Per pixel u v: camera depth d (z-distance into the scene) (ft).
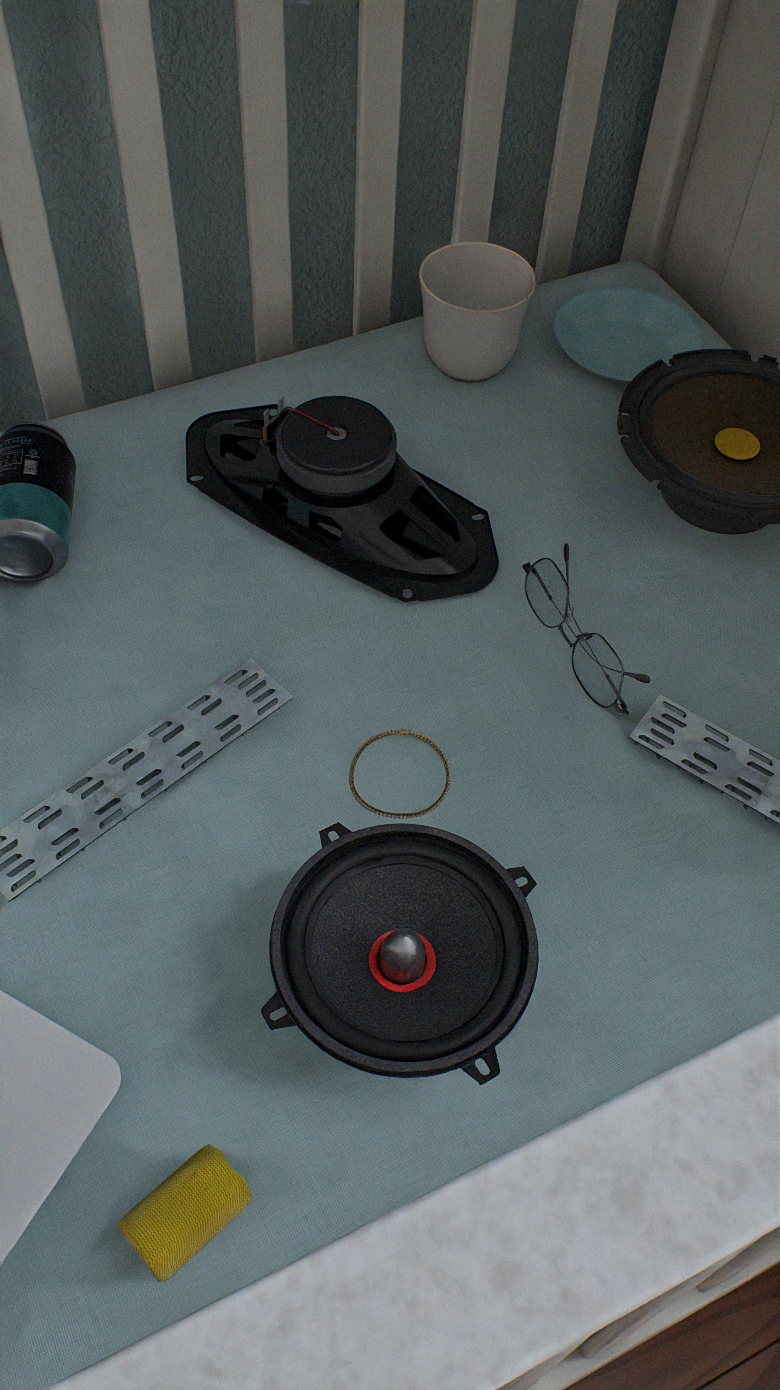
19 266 2.652
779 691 2.477
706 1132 0.759
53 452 2.578
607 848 2.243
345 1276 0.702
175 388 2.968
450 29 2.935
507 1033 1.828
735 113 3.013
